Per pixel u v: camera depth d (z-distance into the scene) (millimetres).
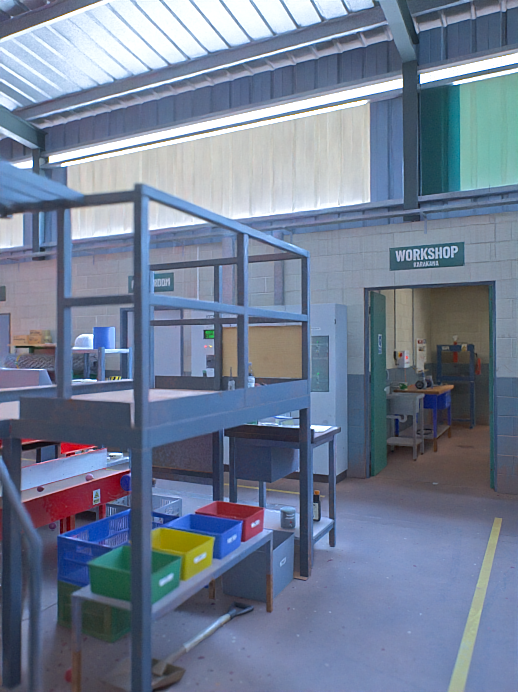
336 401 6131
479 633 2925
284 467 4118
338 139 6690
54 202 2286
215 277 3978
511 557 3981
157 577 2280
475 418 10798
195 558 2548
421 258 6105
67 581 2983
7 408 2856
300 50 6743
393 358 8309
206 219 2580
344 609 3199
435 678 2528
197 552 2560
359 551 4110
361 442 6397
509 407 5696
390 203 6286
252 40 6642
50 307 8663
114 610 2844
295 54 6824
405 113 6139
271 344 3824
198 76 7384
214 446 3954
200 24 6370
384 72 6430
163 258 7689
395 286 6283
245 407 2875
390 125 6424
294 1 5937
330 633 2930
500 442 5732
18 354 8666
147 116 7983
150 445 2174
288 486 6050
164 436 2255
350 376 6463
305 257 3668
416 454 7403
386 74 6319
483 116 5892
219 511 3318
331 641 2850
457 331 10966
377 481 6262
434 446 7987
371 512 5083
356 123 6577
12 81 7720
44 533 4536
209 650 2769
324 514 5027
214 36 6566
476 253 5851
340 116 6699
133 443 2148
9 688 2452
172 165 7777
